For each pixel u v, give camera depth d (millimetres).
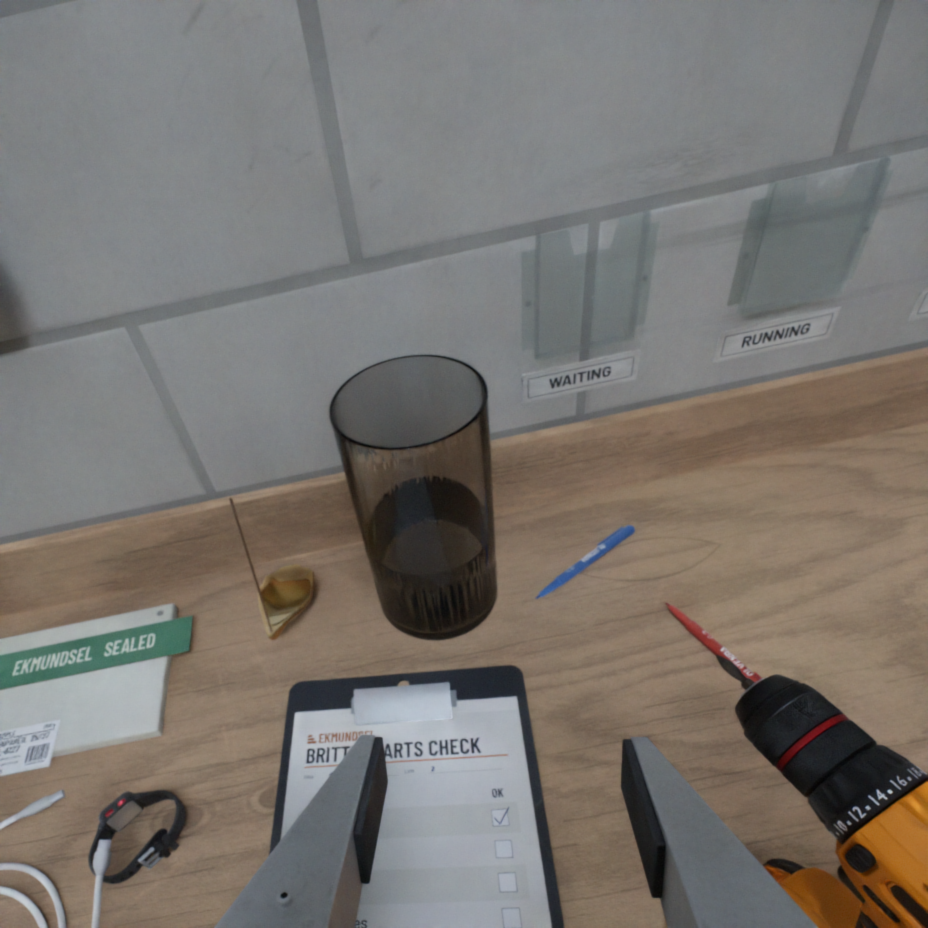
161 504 703
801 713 318
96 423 620
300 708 615
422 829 519
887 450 724
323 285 554
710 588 637
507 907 472
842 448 737
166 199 491
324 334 586
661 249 570
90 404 605
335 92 457
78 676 675
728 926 107
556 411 682
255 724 615
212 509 693
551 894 473
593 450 704
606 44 458
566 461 711
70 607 764
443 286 568
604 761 537
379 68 450
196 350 580
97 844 537
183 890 521
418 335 599
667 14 451
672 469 741
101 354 572
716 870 117
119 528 695
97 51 424
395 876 498
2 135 449
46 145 457
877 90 502
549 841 499
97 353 571
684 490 732
